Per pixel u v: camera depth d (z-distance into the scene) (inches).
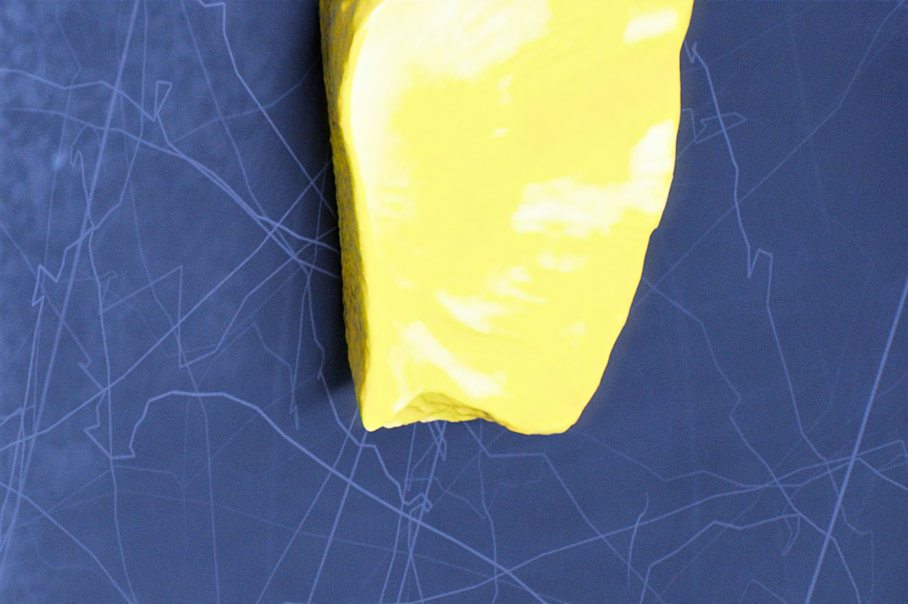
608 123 9.52
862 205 10.85
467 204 9.35
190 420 9.81
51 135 9.17
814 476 11.24
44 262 9.33
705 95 10.32
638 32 9.43
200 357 9.74
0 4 8.93
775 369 10.95
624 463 10.77
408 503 10.37
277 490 10.08
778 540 11.28
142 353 9.62
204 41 9.31
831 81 10.57
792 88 10.49
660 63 9.56
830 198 10.77
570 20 9.30
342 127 9.06
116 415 9.67
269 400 9.93
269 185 9.62
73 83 9.14
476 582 10.65
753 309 10.79
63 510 9.70
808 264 10.83
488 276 9.50
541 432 9.93
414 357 9.49
